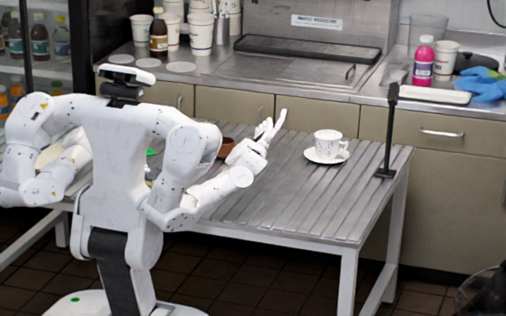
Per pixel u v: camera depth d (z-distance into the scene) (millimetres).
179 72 4194
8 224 4753
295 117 4112
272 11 4473
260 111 4106
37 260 4466
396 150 3850
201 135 2944
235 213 3372
